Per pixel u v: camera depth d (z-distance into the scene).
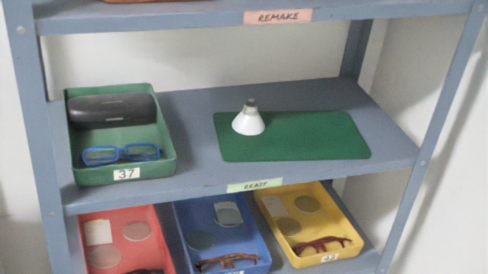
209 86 1.207
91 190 0.883
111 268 1.147
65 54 1.064
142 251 1.191
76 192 0.876
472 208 1.061
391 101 1.271
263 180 0.943
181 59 1.145
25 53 0.679
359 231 1.301
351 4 0.783
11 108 1.101
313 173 0.970
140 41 1.093
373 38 1.258
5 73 1.052
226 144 1.006
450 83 0.927
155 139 1.000
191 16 0.718
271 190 1.372
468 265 1.093
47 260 1.385
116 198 0.873
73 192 0.876
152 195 0.890
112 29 0.697
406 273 1.305
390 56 1.252
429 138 0.997
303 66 1.248
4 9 0.639
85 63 1.088
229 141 1.014
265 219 1.308
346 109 1.146
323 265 1.206
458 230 1.108
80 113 0.977
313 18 0.774
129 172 0.887
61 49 1.056
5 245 1.315
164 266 1.161
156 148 0.955
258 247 1.218
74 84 1.109
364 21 1.184
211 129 1.048
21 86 0.704
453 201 1.111
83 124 0.988
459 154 1.076
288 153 0.999
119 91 1.076
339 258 1.213
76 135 0.991
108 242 1.203
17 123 1.125
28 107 0.725
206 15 0.723
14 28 0.656
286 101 1.152
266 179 0.944
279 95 1.169
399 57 1.220
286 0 0.775
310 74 1.268
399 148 1.047
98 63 1.096
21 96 0.713
